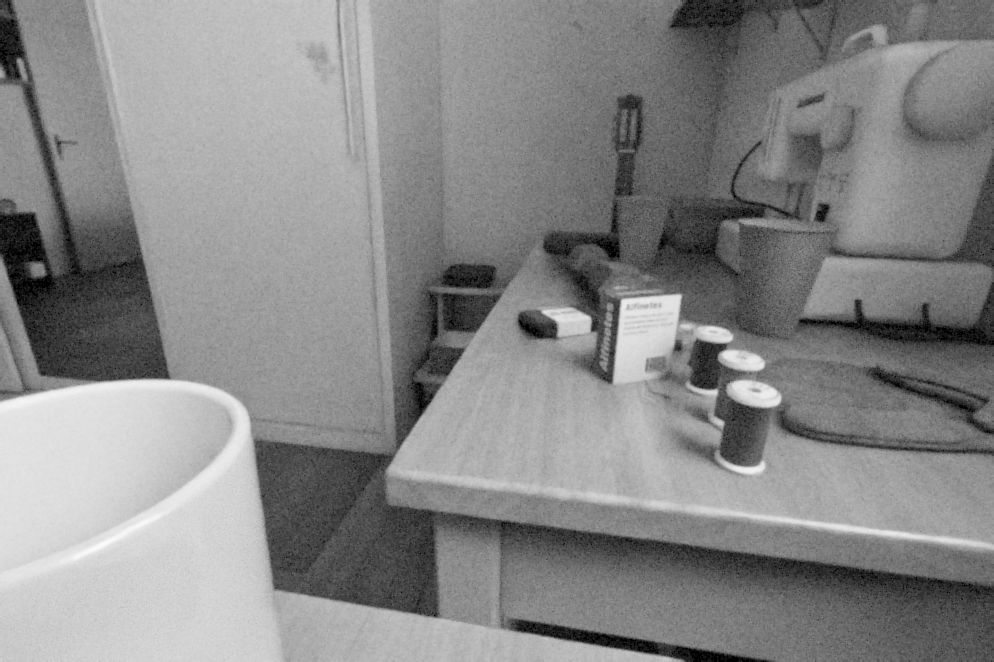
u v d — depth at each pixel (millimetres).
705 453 284
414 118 1540
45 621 79
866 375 365
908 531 226
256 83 1314
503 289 1664
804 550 234
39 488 135
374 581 1132
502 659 165
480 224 1914
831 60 872
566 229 1863
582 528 253
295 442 1666
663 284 678
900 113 438
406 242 1550
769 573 279
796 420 302
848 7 825
